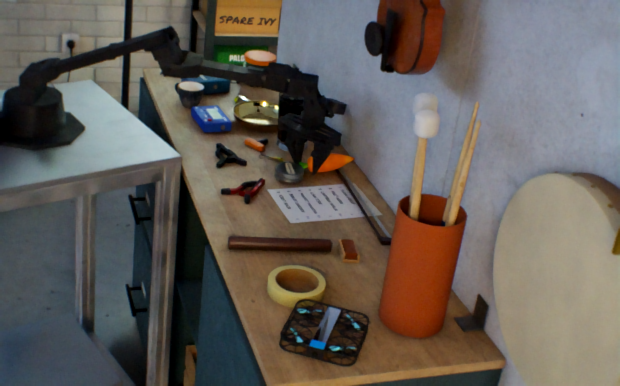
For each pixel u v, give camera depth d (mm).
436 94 1760
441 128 1745
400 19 1618
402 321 1555
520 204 1381
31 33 4104
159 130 2269
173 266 2127
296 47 2574
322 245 1770
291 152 2070
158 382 2262
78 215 2472
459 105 1674
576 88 1333
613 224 1181
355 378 1457
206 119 2223
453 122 1698
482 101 1594
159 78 2500
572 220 1255
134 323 2924
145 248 2565
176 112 2306
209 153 2118
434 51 1557
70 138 1992
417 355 1524
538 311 1345
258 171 2065
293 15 2590
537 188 1335
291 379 1429
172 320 2410
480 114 1602
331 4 2294
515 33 1485
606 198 1215
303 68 2522
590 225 1217
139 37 1941
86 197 2433
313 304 1613
